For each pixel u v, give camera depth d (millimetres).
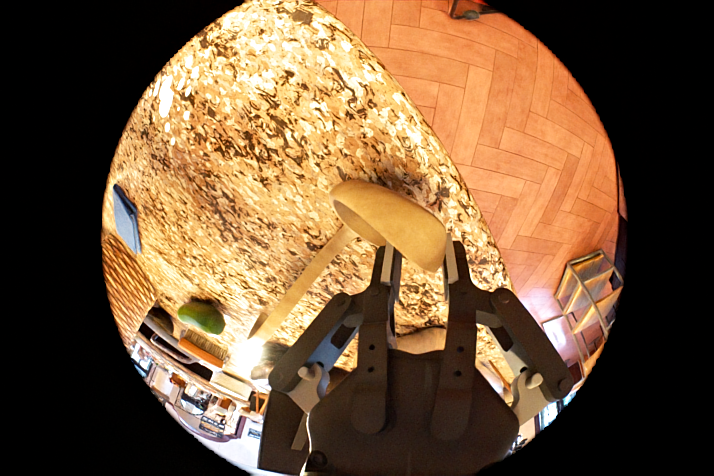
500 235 1217
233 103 123
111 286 204
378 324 84
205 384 1656
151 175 162
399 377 70
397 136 132
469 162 979
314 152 144
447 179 148
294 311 274
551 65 563
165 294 332
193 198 177
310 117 129
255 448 5045
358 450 51
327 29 94
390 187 155
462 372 60
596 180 856
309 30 93
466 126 876
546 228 1139
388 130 130
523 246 1247
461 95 793
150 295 318
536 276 1403
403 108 123
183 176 162
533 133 823
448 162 145
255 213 181
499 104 781
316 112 127
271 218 183
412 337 267
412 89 810
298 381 81
